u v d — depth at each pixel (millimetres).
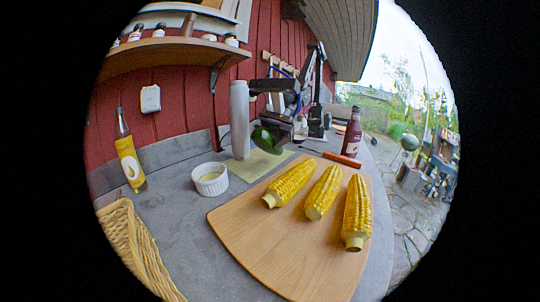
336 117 1306
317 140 597
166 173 257
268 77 232
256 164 355
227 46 238
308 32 954
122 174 127
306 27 891
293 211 165
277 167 343
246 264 80
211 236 124
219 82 409
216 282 54
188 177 261
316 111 558
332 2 344
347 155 385
